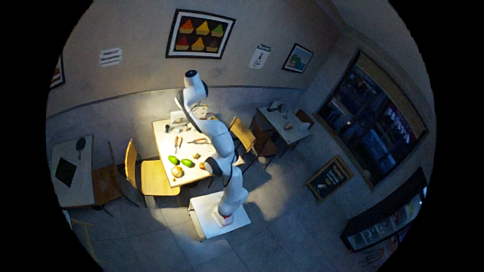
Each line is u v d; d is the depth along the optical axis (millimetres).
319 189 2215
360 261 1310
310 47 1757
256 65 1568
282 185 2309
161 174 1309
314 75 2419
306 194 2327
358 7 771
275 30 1289
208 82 1417
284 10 1109
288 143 1874
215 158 772
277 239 1610
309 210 2099
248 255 1354
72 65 407
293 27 1345
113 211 1067
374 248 1352
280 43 1468
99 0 243
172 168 1061
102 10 333
